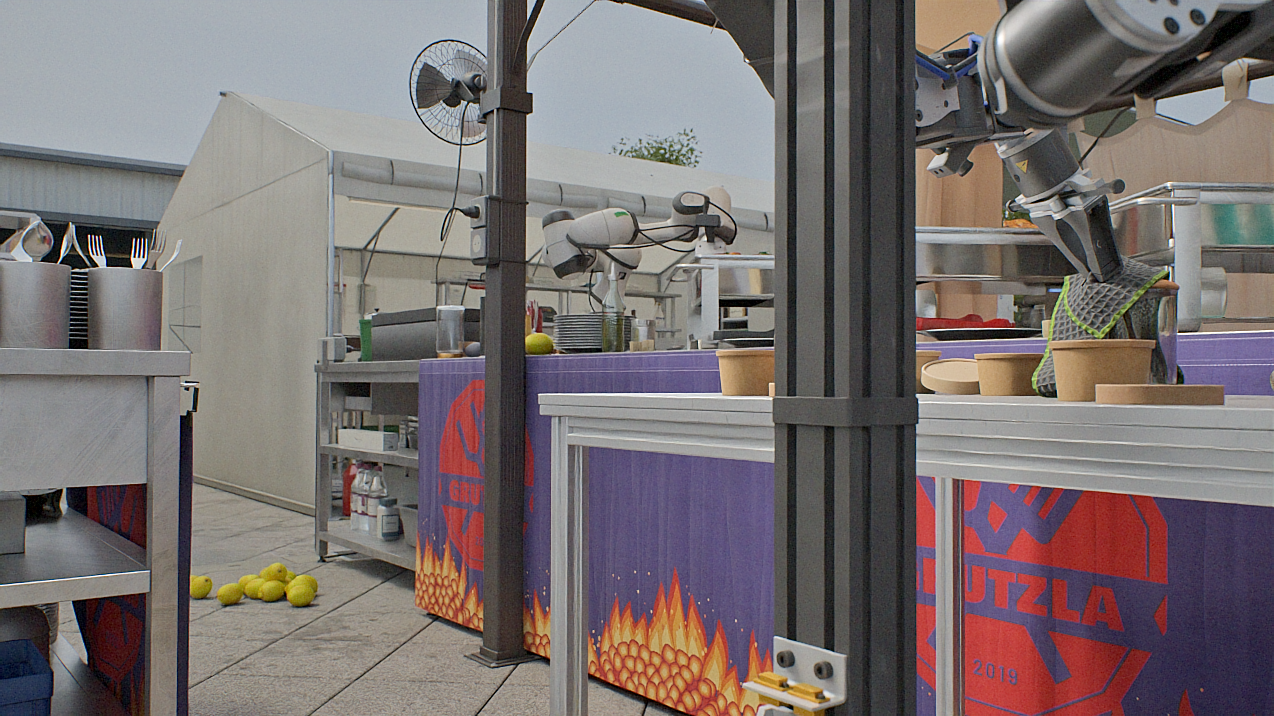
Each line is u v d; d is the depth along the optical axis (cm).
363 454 424.2
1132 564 161.3
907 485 62.3
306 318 626.7
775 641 63.4
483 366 325.8
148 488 169.3
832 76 61.7
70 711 196.5
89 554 181.7
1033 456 73.2
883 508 60.9
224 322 763.4
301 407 631.1
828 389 61.3
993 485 181.3
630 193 735.1
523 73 305.9
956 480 164.1
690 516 244.7
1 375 158.6
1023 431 72.6
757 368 107.9
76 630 335.6
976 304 451.9
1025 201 101.2
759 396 105.7
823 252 61.0
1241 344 149.6
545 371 297.0
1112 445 68.6
